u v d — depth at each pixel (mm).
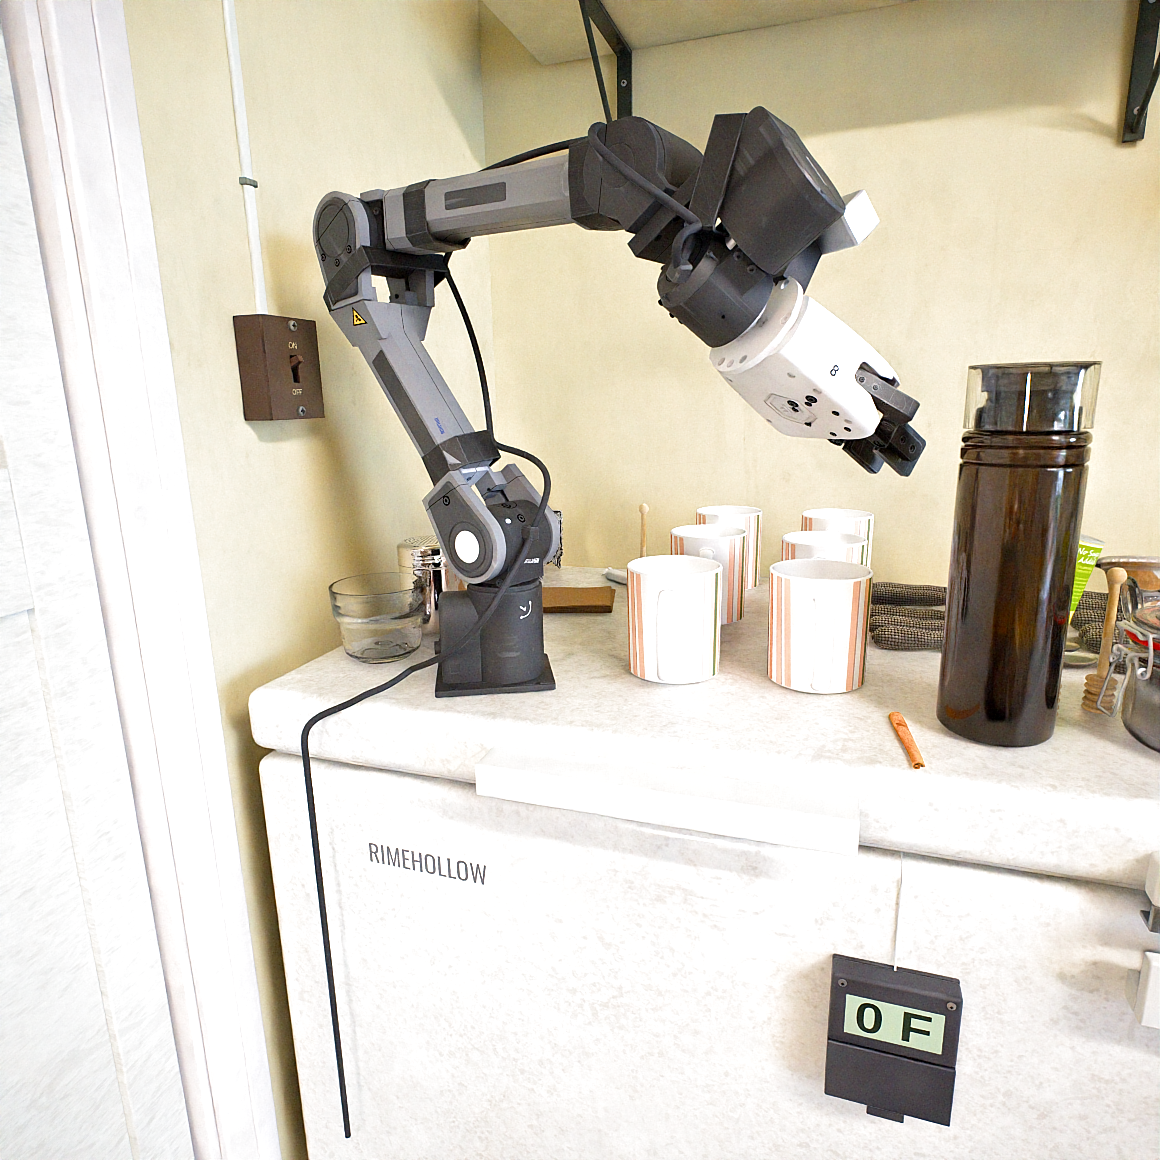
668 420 1116
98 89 535
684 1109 600
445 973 650
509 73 1081
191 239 633
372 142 859
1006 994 494
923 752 514
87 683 583
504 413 1198
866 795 491
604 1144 635
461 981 647
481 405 1152
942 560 1037
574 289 1119
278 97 717
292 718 638
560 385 1158
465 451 628
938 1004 489
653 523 1159
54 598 555
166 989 678
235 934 701
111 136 544
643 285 1085
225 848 684
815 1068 553
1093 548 649
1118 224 893
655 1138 616
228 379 679
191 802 649
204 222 644
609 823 566
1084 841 454
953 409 992
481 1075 663
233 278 678
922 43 916
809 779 503
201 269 644
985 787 472
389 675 679
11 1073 554
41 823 564
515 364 1174
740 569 803
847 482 1055
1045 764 494
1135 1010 450
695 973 568
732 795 497
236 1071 718
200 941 667
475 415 1135
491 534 592
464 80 1048
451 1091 680
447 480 609
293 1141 824
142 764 622
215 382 665
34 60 505
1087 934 469
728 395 1081
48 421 544
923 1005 493
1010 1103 510
